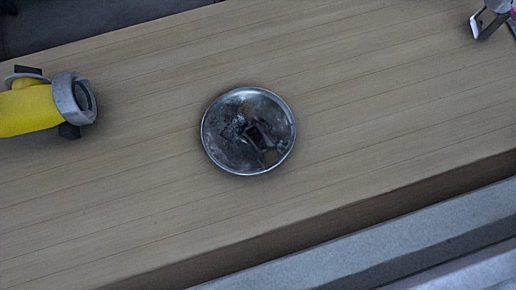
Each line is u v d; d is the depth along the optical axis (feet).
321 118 1.992
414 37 2.157
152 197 1.858
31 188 1.877
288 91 2.046
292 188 1.868
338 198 1.850
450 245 1.544
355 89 2.047
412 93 2.037
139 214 1.830
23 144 1.956
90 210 1.838
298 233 1.795
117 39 2.167
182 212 1.833
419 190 1.859
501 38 2.152
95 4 5.747
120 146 1.948
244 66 2.099
